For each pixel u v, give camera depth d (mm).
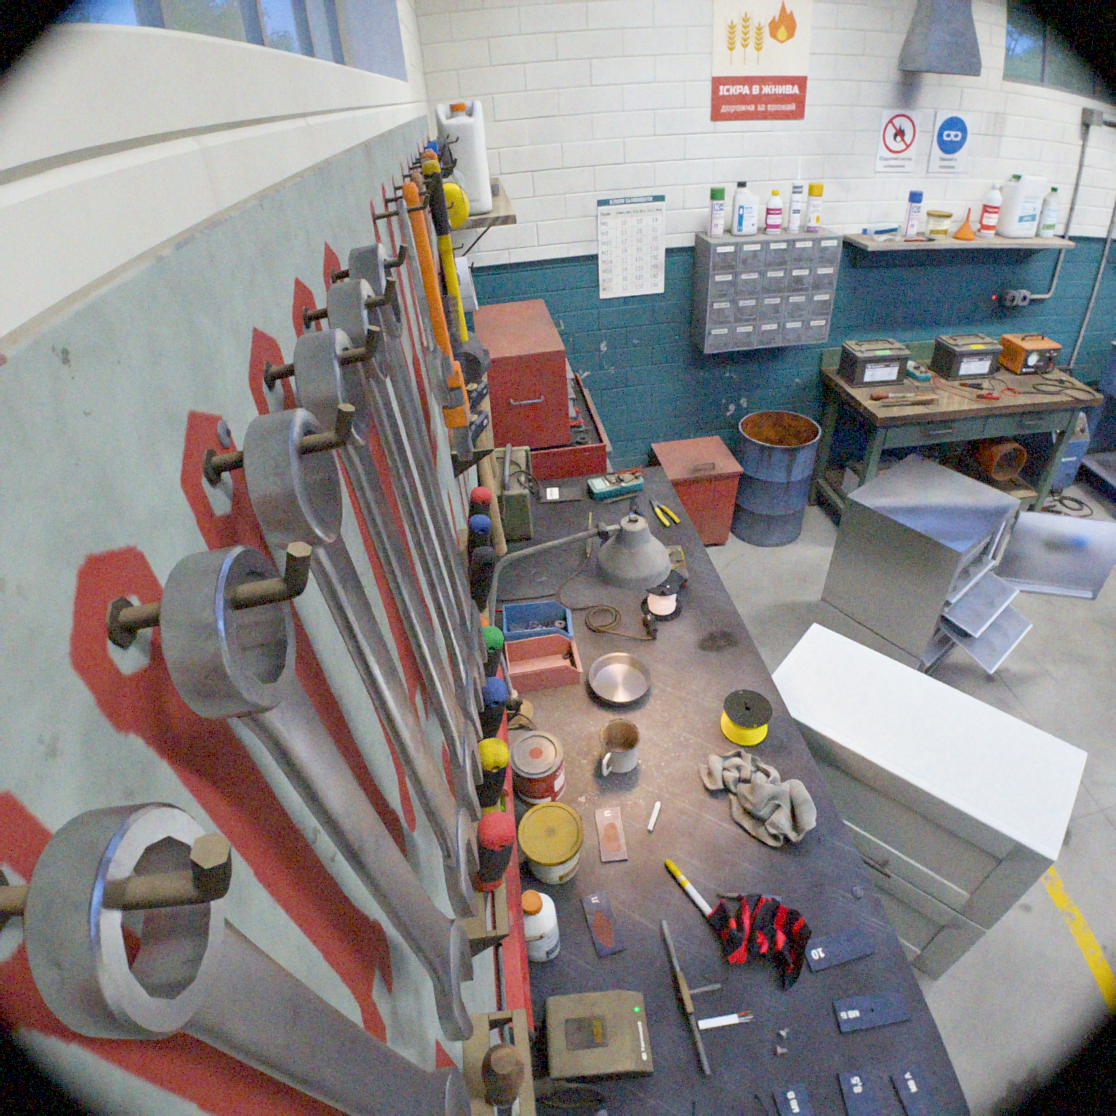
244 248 246
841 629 2549
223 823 175
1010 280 3003
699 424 3320
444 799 329
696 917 1090
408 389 438
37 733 109
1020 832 1270
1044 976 1618
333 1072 140
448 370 754
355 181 502
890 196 2706
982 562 2303
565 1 2150
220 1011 104
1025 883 1291
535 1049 941
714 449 3238
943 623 2225
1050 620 2751
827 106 2459
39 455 119
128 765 136
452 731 392
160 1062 121
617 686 1509
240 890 178
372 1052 166
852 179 2650
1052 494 3506
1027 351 2920
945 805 1361
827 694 1625
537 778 1217
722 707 1452
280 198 298
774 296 2722
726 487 3122
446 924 283
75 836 86
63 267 175
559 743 1271
